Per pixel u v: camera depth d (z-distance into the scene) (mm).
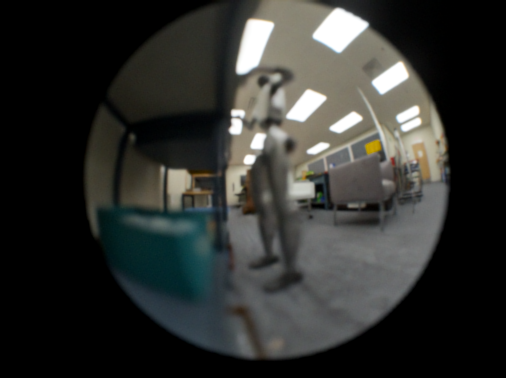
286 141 484
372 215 1215
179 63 179
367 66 997
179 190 1365
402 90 941
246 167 8313
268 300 299
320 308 205
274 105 589
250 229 1524
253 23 109
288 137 494
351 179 1051
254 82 1973
